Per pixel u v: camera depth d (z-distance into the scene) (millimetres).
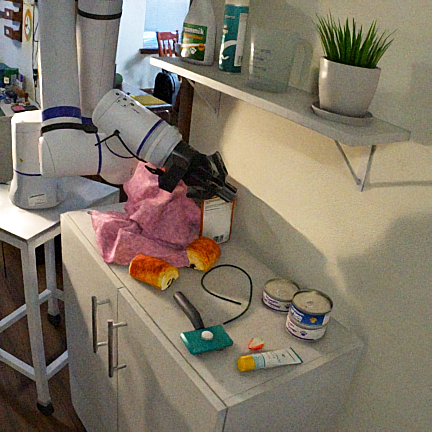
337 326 1044
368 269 1001
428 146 835
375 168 946
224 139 1355
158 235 1239
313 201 1108
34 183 1554
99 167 1171
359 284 1027
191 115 1475
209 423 837
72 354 1554
